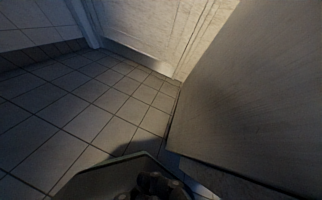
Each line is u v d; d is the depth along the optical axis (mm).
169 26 508
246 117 96
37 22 466
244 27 180
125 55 829
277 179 55
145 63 819
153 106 586
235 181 93
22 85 419
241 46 162
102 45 833
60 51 621
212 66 260
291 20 91
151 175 83
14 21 399
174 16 455
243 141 87
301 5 87
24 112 355
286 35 90
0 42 389
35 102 391
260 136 75
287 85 72
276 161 60
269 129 72
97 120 428
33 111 367
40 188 250
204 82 266
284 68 80
